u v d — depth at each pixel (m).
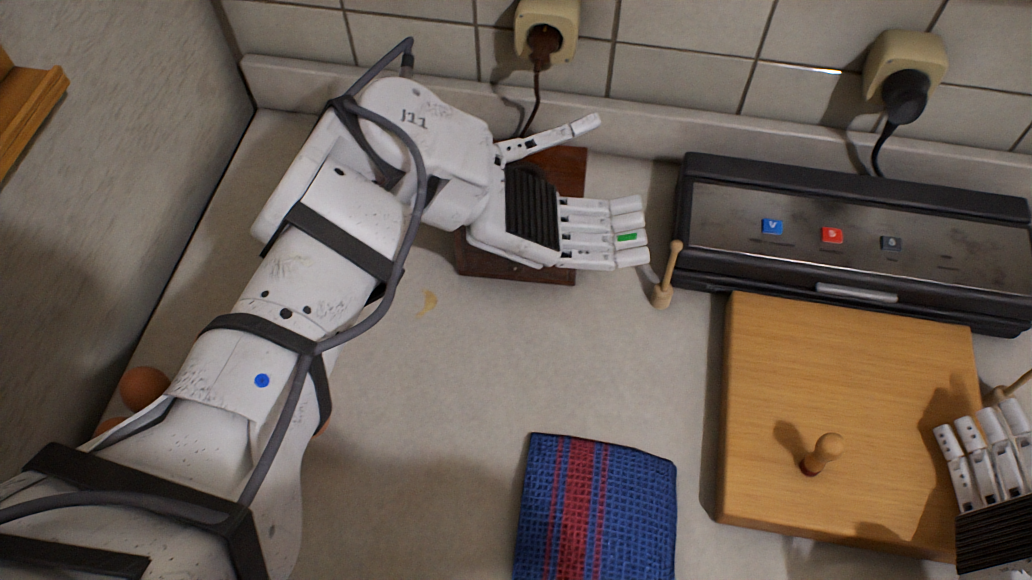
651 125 0.862
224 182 0.898
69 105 0.662
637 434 0.726
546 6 0.739
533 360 0.770
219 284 0.821
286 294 0.471
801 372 0.716
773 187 0.801
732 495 0.654
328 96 0.921
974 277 0.730
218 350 0.444
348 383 0.757
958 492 0.630
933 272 0.734
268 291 0.472
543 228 0.651
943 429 0.655
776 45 0.765
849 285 0.742
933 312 0.755
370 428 0.732
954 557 0.635
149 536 0.350
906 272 0.734
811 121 0.840
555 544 0.651
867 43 0.742
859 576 0.655
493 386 0.754
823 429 0.686
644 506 0.670
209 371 0.436
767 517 0.644
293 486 0.442
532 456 0.699
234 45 0.910
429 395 0.750
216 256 0.841
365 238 0.515
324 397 0.473
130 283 0.792
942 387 0.707
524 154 0.694
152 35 0.763
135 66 0.744
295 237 0.494
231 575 0.372
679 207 0.788
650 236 0.851
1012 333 0.759
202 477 0.404
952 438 0.650
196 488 0.399
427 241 0.850
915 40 0.712
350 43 0.873
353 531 0.679
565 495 0.674
